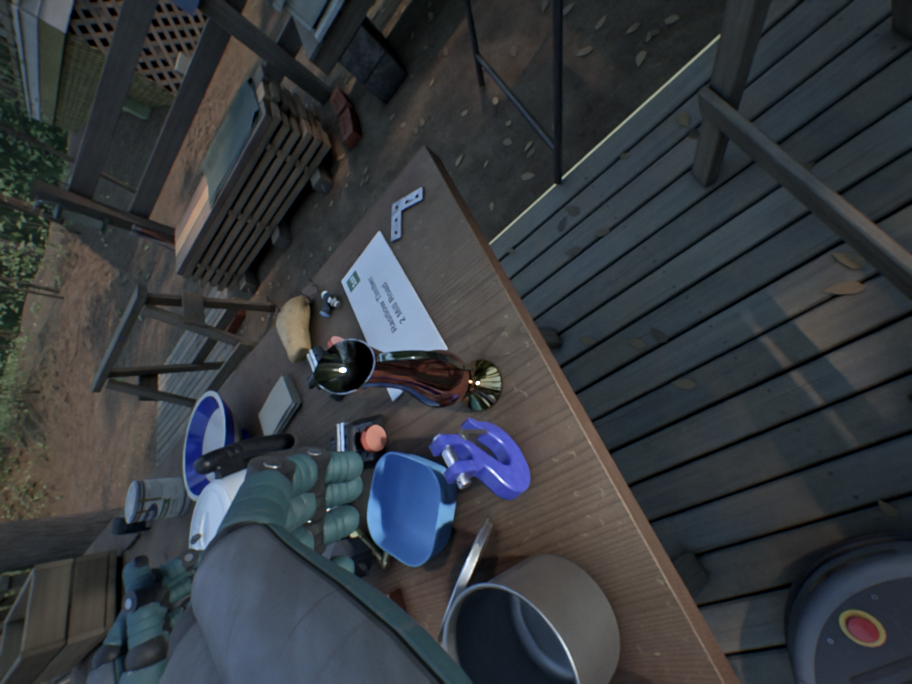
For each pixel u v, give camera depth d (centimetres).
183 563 29.5
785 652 74.3
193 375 325.5
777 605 76.1
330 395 52.5
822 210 63.8
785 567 76.2
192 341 342.8
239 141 205.0
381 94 194.2
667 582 25.9
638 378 99.4
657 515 91.6
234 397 77.1
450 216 45.3
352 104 220.8
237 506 8.8
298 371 62.3
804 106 86.4
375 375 25.7
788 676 73.5
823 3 87.2
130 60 205.2
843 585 56.8
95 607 98.5
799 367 80.1
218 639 5.9
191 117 236.5
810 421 77.3
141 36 199.0
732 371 86.9
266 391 68.5
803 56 88.0
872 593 54.8
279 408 60.9
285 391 60.7
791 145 86.8
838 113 82.4
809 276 81.0
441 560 38.1
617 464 99.2
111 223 263.7
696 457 92.2
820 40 86.4
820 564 66.7
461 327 41.4
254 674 5.2
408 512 41.1
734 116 71.6
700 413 89.7
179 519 85.5
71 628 93.5
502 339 37.7
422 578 39.2
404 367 28.1
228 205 219.7
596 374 106.5
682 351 93.9
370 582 43.9
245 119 204.8
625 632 26.9
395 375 27.4
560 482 31.7
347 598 5.8
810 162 84.3
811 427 77.1
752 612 78.2
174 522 87.2
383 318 49.7
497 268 41.1
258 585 6.2
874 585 54.8
